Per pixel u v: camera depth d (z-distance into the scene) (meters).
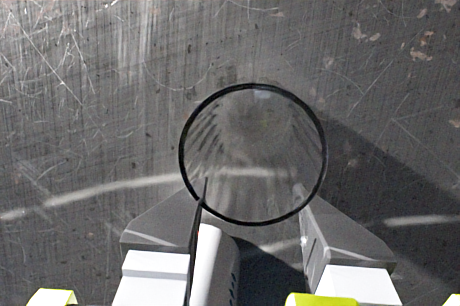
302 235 0.150
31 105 0.241
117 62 0.226
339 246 0.117
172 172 0.248
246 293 0.276
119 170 0.251
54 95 0.237
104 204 0.261
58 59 0.229
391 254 0.115
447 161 0.227
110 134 0.243
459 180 0.231
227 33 0.214
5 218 0.273
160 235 0.114
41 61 0.230
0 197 0.267
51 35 0.224
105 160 0.249
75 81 0.233
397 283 0.260
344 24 0.206
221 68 0.221
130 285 0.105
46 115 0.242
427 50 0.207
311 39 0.211
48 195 0.263
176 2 0.211
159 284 0.106
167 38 0.218
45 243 0.278
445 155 0.226
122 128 0.240
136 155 0.246
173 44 0.219
